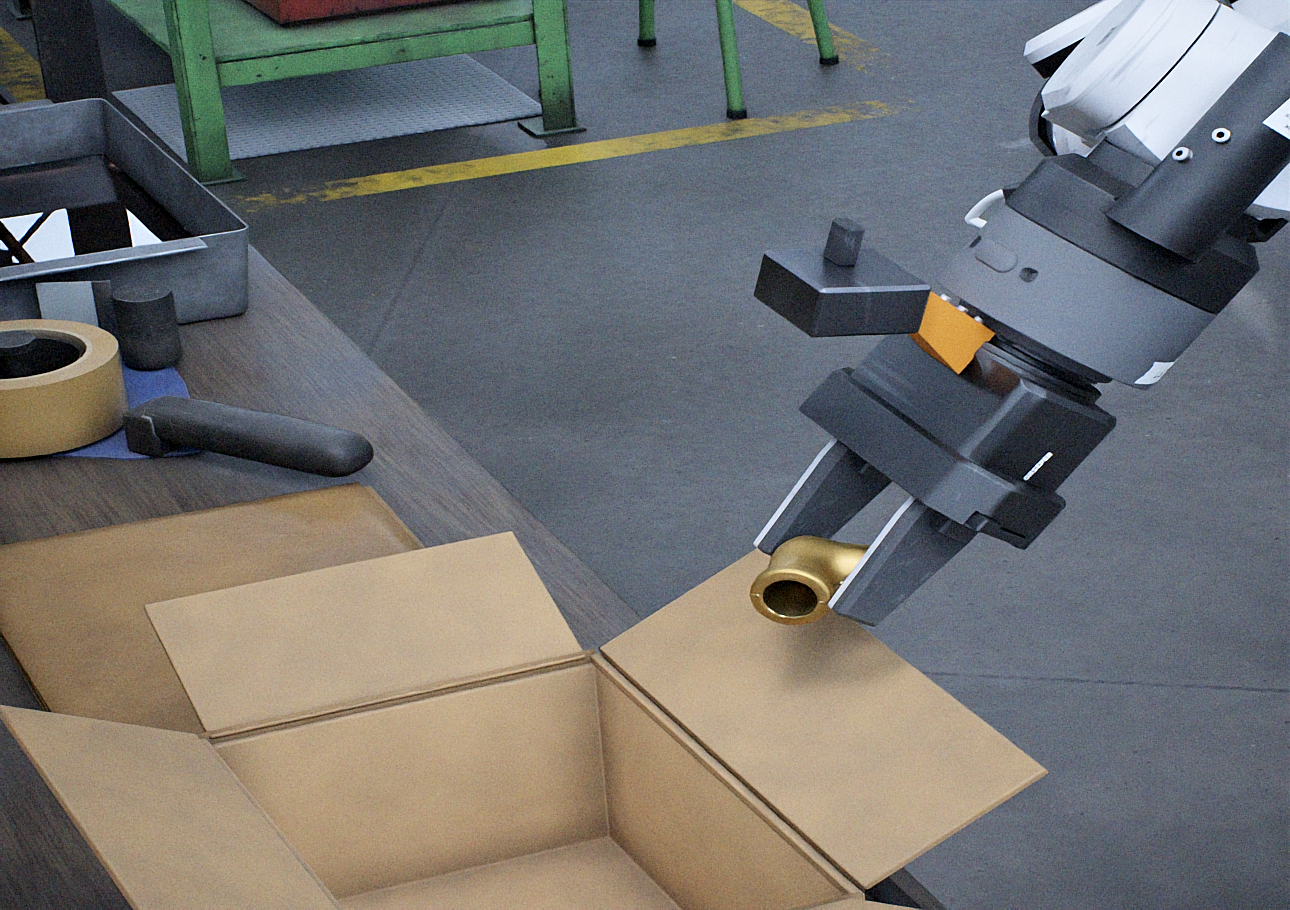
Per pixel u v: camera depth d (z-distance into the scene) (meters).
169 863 1.152
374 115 4.714
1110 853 2.777
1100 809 2.845
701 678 1.296
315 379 1.889
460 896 1.351
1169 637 3.136
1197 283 1.173
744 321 3.930
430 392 3.766
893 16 5.080
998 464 1.186
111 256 1.917
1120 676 3.067
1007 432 1.180
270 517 1.691
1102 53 1.166
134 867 1.138
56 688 1.526
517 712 1.338
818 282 1.140
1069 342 1.173
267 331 1.961
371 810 1.335
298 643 1.326
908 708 1.227
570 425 3.662
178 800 1.212
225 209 1.988
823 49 4.850
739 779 1.244
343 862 1.343
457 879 1.363
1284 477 3.460
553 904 1.342
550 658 1.337
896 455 1.200
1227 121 1.131
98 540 1.674
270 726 1.300
